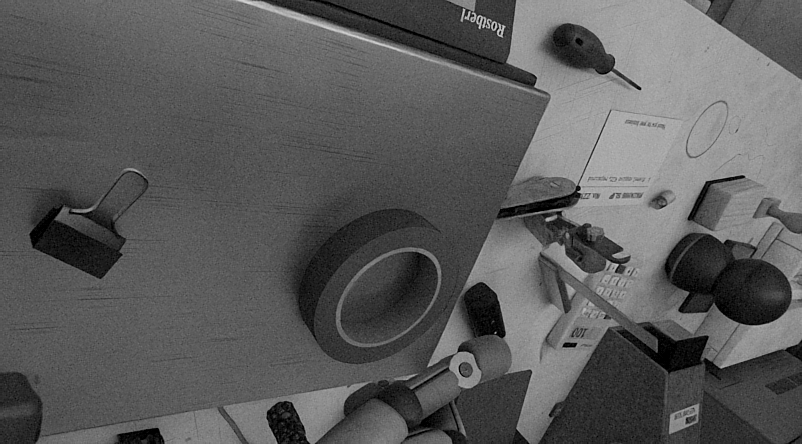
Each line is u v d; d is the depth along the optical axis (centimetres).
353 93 28.9
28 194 22.9
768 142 74.8
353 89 28.8
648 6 46.8
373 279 37.3
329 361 39.3
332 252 32.4
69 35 20.8
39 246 22.5
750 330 94.3
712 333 98.4
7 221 23.0
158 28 22.3
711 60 56.5
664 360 76.0
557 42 41.1
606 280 66.1
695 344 74.9
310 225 31.9
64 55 21.0
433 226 35.4
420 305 38.6
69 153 22.9
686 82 56.1
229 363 34.1
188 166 26.1
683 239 75.6
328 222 32.5
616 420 76.1
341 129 29.7
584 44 41.3
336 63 27.5
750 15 203.2
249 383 36.0
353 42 27.4
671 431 72.3
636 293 77.1
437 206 37.0
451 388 19.7
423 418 19.4
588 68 46.8
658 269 76.9
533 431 83.0
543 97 37.1
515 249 55.0
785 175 84.6
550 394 79.1
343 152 30.5
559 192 45.3
